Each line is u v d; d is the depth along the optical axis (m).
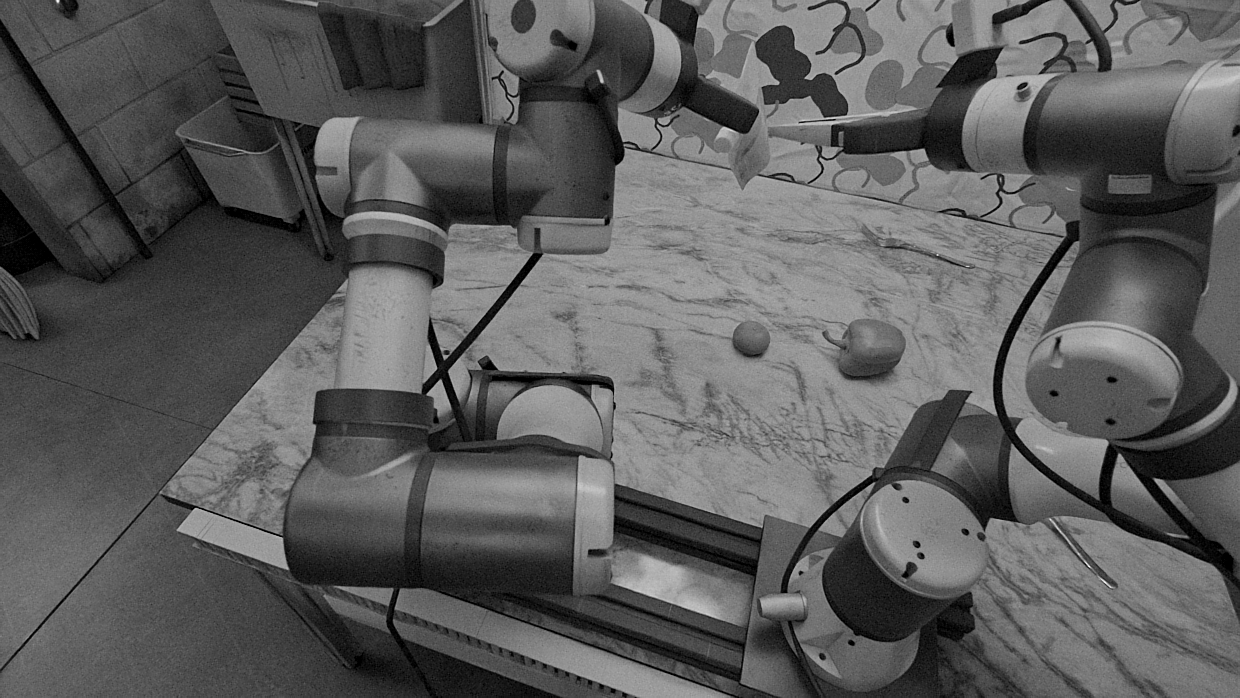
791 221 1.152
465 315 0.964
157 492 1.543
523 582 0.333
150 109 2.013
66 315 1.910
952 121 0.442
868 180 1.188
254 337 1.882
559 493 0.334
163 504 1.523
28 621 1.341
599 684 0.651
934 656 0.621
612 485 0.344
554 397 0.526
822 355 0.938
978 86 0.435
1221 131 0.324
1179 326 0.330
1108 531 0.768
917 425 0.591
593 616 0.638
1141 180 0.363
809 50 1.063
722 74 1.132
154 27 1.960
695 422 0.849
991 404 0.582
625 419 0.848
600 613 0.641
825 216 1.166
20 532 1.466
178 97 2.094
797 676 0.604
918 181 1.159
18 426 1.650
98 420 1.671
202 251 2.122
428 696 1.274
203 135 2.089
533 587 0.336
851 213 1.175
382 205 0.370
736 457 0.816
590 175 0.383
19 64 1.611
